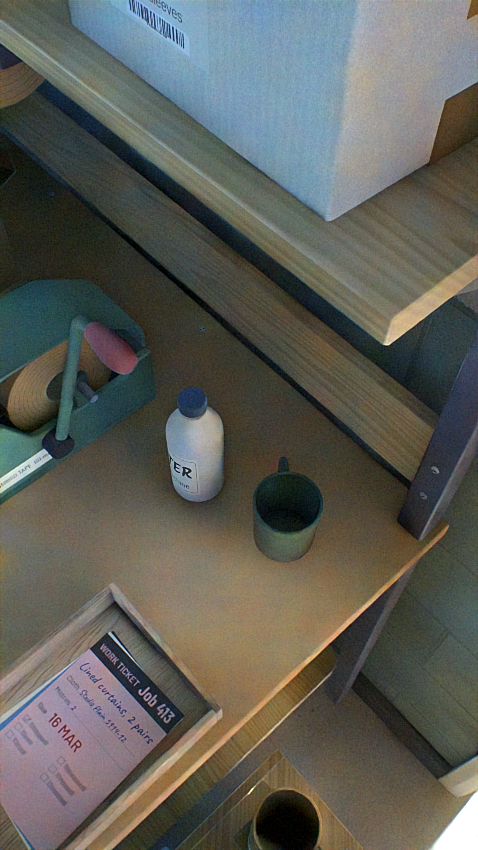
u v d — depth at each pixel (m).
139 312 1.137
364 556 0.921
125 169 1.029
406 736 1.597
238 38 0.352
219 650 0.857
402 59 0.326
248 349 1.099
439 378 0.823
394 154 0.374
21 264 1.191
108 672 0.832
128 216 1.086
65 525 0.942
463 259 0.366
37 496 0.964
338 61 0.309
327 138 0.341
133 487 0.972
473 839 1.542
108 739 0.795
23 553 0.921
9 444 0.875
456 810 1.571
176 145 0.413
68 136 1.087
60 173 1.191
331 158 0.346
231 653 0.855
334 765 1.617
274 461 0.995
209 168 0.402
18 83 0.830
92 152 1.056
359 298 0.355
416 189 0.394
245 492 0.969
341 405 0.921
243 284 0.937
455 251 0.369
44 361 0.877
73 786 0.770
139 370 0.963
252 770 1.611
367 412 0.883
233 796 1.044
